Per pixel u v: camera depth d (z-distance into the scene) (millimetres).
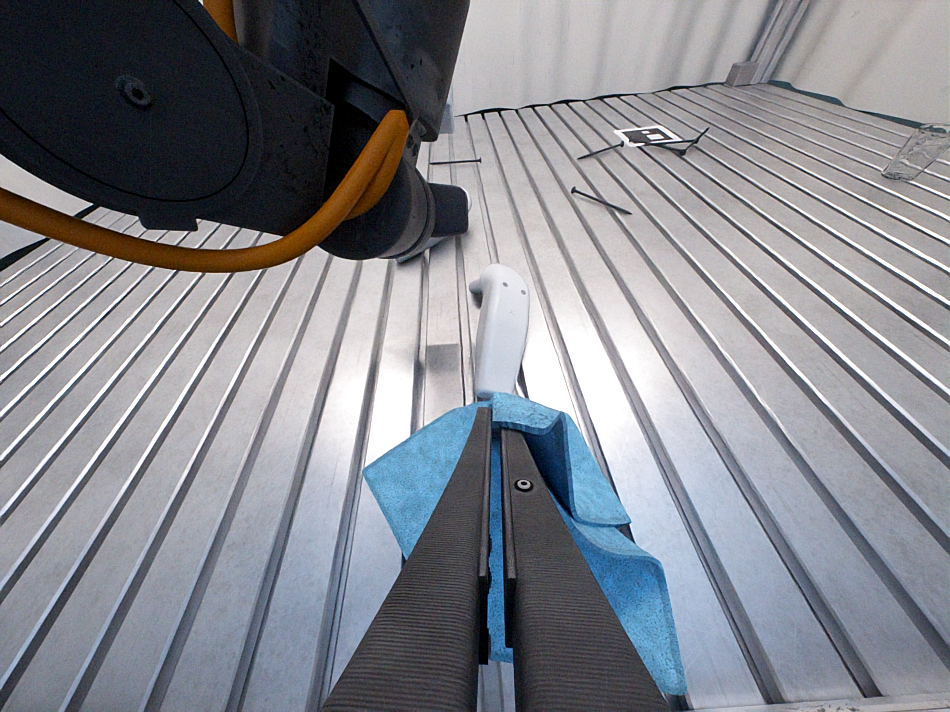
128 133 68
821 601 153
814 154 457
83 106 62
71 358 308
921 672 134
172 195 77
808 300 276
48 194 516
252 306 337
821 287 284
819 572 158
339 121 117
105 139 66
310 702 145
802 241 332
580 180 468
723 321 268
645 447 205
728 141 514
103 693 151
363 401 248
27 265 440
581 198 431
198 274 389
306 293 344
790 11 617
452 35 113
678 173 455
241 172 86
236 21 95
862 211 355
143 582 180
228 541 190
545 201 435
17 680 162
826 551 163
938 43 465
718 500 182
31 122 58
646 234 362
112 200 70
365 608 164
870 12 540
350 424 234
